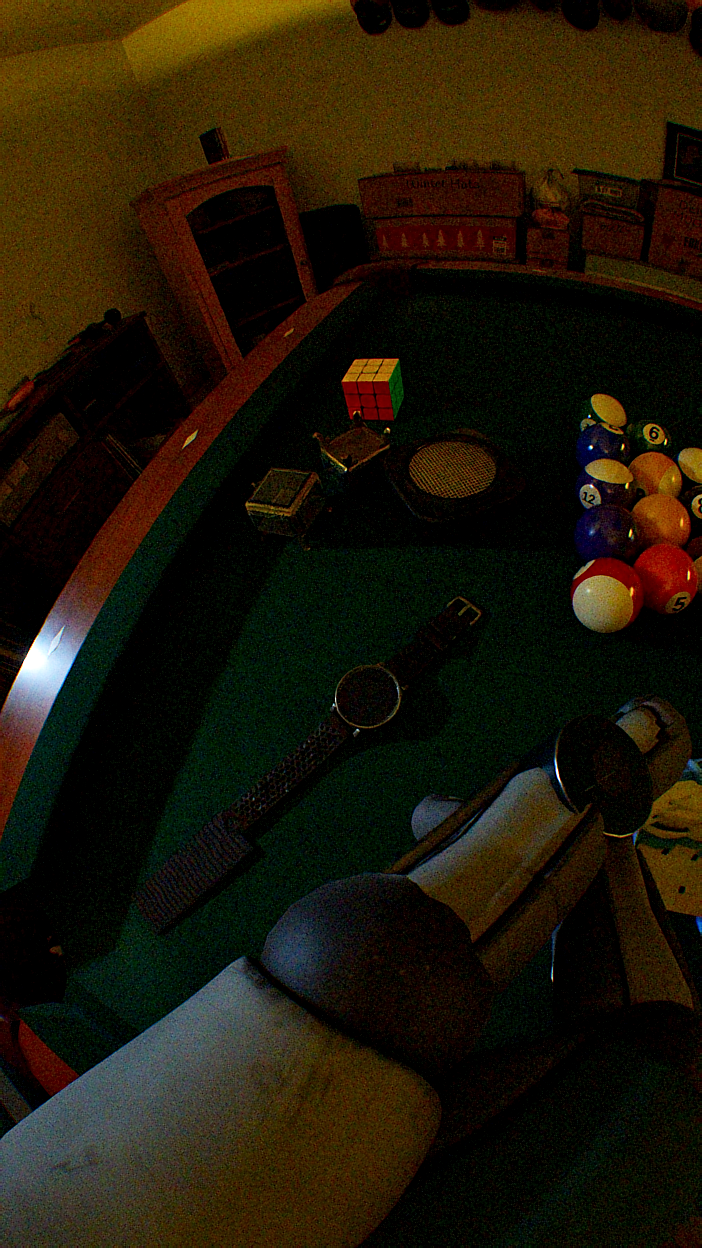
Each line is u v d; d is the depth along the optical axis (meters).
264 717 0.305
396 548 0.356
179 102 0.803
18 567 1.304
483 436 0.351
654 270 0.958
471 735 0.273
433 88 0.718
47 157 0.634
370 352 0.540
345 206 1.268
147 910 0.243
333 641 0.325
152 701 0.327
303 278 1.568
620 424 0.337
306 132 1.010
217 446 0.412
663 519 0.267
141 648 0.355
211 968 0.220
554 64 0.455
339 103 0.850
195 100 0.805
